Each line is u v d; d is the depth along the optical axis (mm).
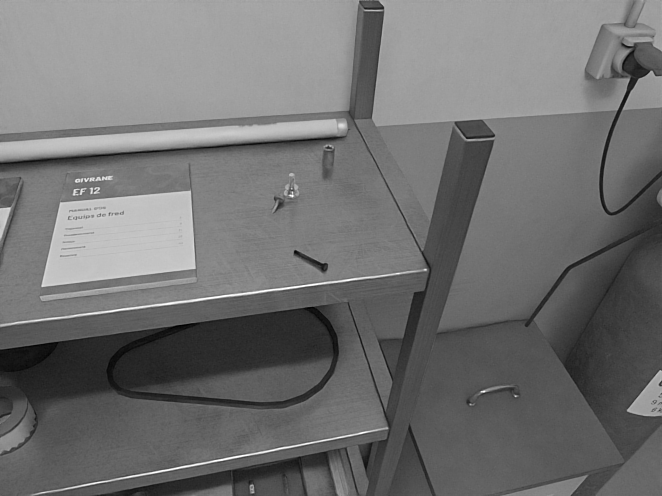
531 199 1073
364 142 756
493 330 1312
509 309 1325
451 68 830
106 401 808
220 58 737
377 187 676
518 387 1156
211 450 761
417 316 631
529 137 961
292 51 753
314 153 727
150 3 669
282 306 556
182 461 746
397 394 747
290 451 779
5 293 513
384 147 748
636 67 807
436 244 551
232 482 1084
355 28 752
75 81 712
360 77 759
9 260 546
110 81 723
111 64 708
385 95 836
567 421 1136
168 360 869
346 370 874
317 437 785
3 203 600
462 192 503
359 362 887
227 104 785
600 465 1066
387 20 754
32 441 754
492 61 838
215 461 750
